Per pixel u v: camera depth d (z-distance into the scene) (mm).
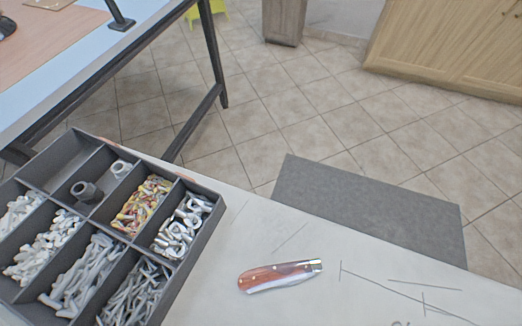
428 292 250
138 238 243
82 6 702
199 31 2015
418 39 1386
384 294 249
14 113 455
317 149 1322
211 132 1382
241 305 242
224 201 283
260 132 1387
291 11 1603
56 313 221
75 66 540
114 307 232
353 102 1544
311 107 1510
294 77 1679
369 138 1371
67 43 591
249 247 274
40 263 237
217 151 1308
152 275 247
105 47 585
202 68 1725
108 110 1475
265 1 1605
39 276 221
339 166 1260
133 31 638
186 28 2039
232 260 266
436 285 254
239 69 1723
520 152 1328
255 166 1253
